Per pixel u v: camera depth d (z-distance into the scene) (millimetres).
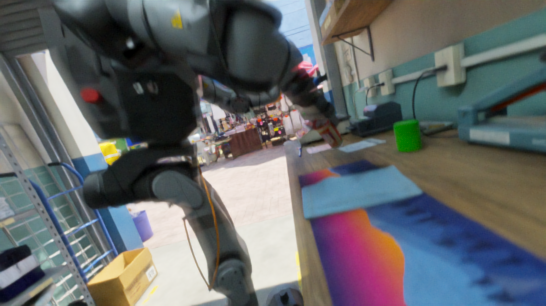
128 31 381
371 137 927
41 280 1253
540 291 199
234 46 309
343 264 279
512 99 471
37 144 1767
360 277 254
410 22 843
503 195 337
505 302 196
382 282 240
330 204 421
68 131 1919
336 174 599
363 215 372
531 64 508
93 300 1576
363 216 369
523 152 456
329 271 274
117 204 611
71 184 1808
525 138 434
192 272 1785
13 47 1650
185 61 542
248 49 308
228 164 6123
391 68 1045
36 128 1713
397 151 660
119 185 583
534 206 301
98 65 482
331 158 771
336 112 1898
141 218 2581
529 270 219
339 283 253
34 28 1616
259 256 1752
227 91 914
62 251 1336
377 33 1090
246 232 2174
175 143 622
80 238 1808
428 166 501
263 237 2005
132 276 1626
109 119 532
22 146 1674
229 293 676
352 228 345
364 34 1225
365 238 315
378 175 497
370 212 376
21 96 1664
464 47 651
